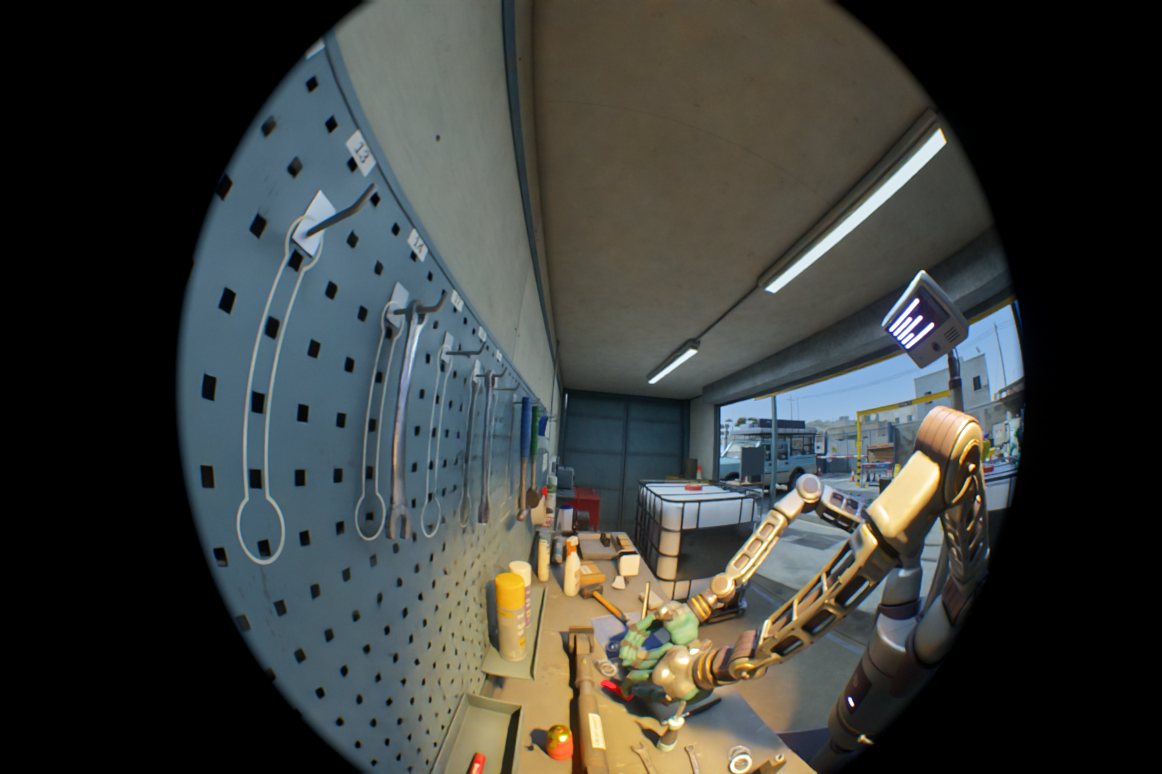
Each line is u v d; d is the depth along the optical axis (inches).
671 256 42.44
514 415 28.10
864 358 46.89
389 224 5.43
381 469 6.47
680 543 68.75
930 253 14.09
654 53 11.34
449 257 11.76
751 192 25.56
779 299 48.25
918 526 4.00
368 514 6.40
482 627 14.41
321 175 2.08
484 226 15.51
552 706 13.55
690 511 72.78
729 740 7.03
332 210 2.92
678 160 23.90
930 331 9.76
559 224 36.96
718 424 132.56
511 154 16.55
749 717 8.99
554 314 68.55
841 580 6.69
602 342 86.32
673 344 82.63
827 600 6.87
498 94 10.22
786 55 6.36
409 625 6.03
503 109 11.91
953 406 7.33
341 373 4.60
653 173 26.49
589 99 17.25
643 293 55.58
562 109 18.41
